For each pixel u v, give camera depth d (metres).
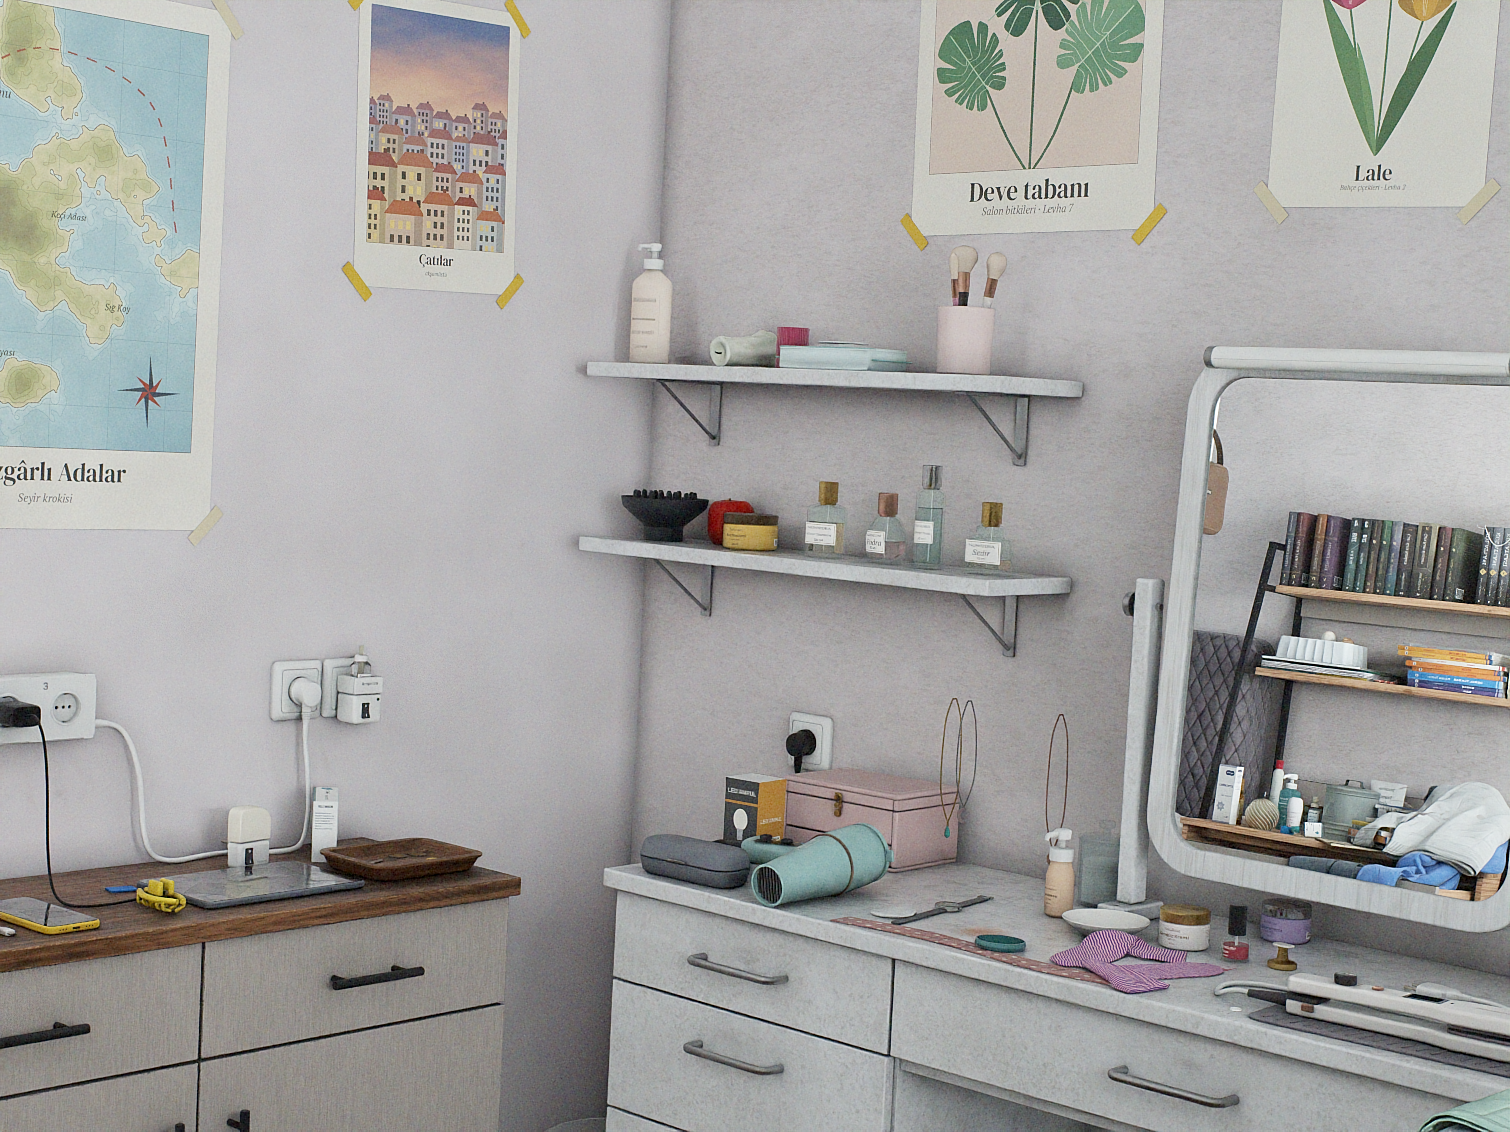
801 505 3.677
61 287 3.108
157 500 3.238
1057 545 3.350
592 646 3.844
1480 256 2.915
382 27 3.445
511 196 3.644
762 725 3.739
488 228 3.617
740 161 3.754
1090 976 2.766
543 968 3.824
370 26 3.429
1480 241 2.914
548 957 3.830
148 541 3.235
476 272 3.607
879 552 3.409
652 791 3.908
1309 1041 2.534
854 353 3.412
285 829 3.437
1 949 2.724
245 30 3.280
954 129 3.463
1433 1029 2.518
